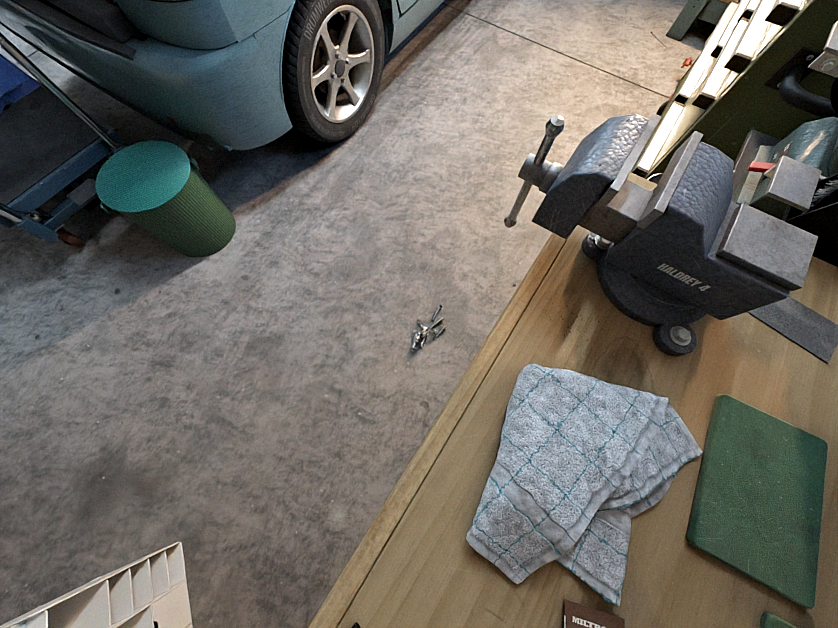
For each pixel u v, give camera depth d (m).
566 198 0.312
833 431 0.327
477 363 0.348
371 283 1.364
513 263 1.400
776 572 0.280
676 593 0.282
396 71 1.797
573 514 0.266
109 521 1.071
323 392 1.213
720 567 0.289
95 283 1.356
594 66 1.818
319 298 1.340
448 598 0.280
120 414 1.183
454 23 1.936
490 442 0.321
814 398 0.338
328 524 1.070
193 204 1.184
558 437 0.286
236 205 1.492
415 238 1.439
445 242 1.433
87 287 1.350
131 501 1.091
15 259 1.391
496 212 1.488
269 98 1.141
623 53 1.854
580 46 1.873
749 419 0.322
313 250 1.416
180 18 0.871
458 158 1.594
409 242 1.432
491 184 1.542
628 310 0.359
